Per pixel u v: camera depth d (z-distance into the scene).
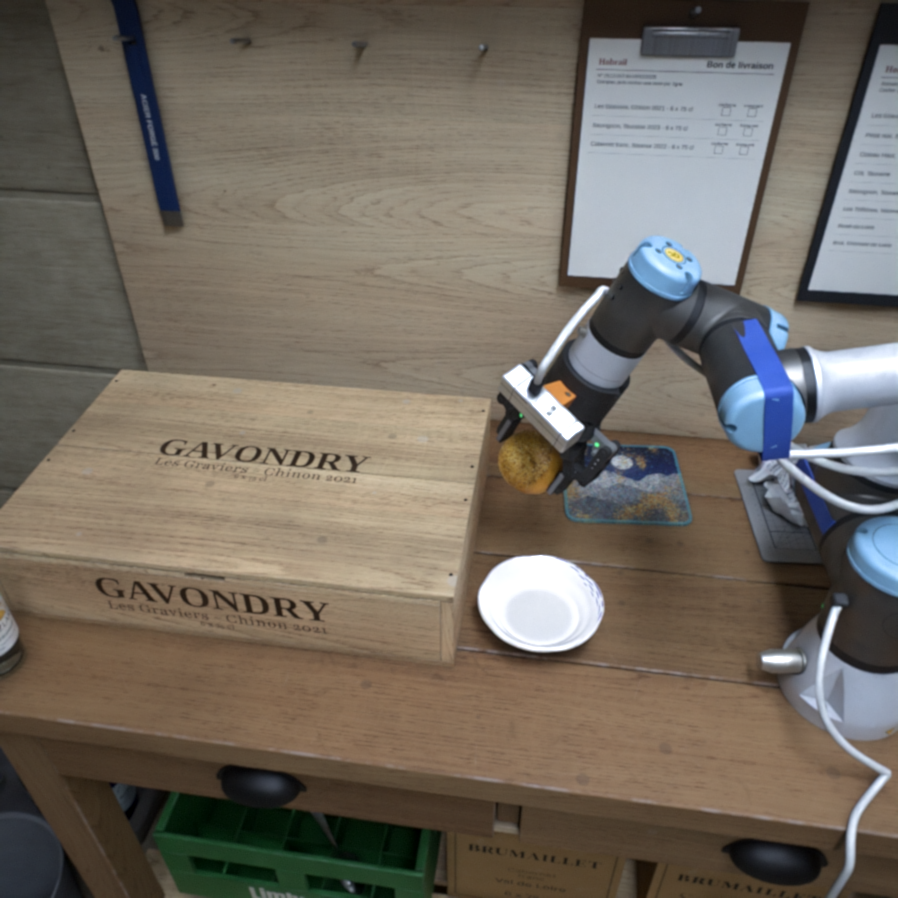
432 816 0.881
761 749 0.790
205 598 0.861
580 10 0.871
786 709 0.825
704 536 1.024
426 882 1.162
